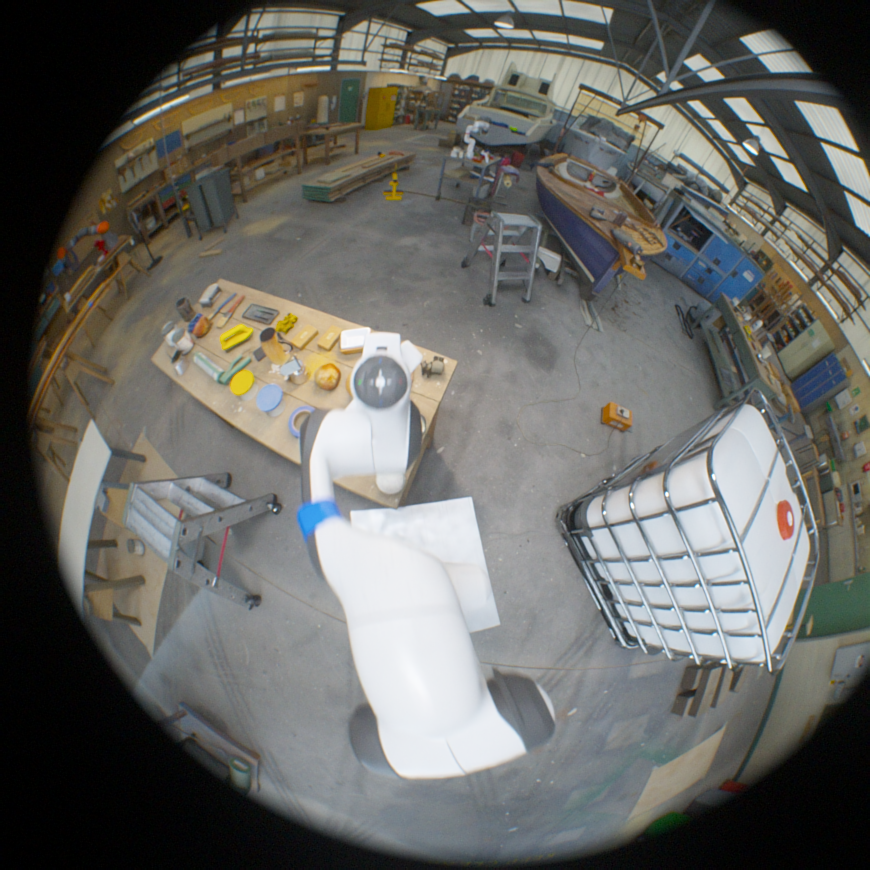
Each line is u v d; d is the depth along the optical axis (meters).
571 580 1.513
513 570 1.475
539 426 2.013
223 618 0.774
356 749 0.092
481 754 0.108
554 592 1.452
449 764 0.096
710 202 3.170
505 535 1.573
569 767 0.699
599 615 1.417
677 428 2.435
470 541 0.832
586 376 2.395
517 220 2.056
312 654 0.899
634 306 3.333
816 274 3.803
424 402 0.964
